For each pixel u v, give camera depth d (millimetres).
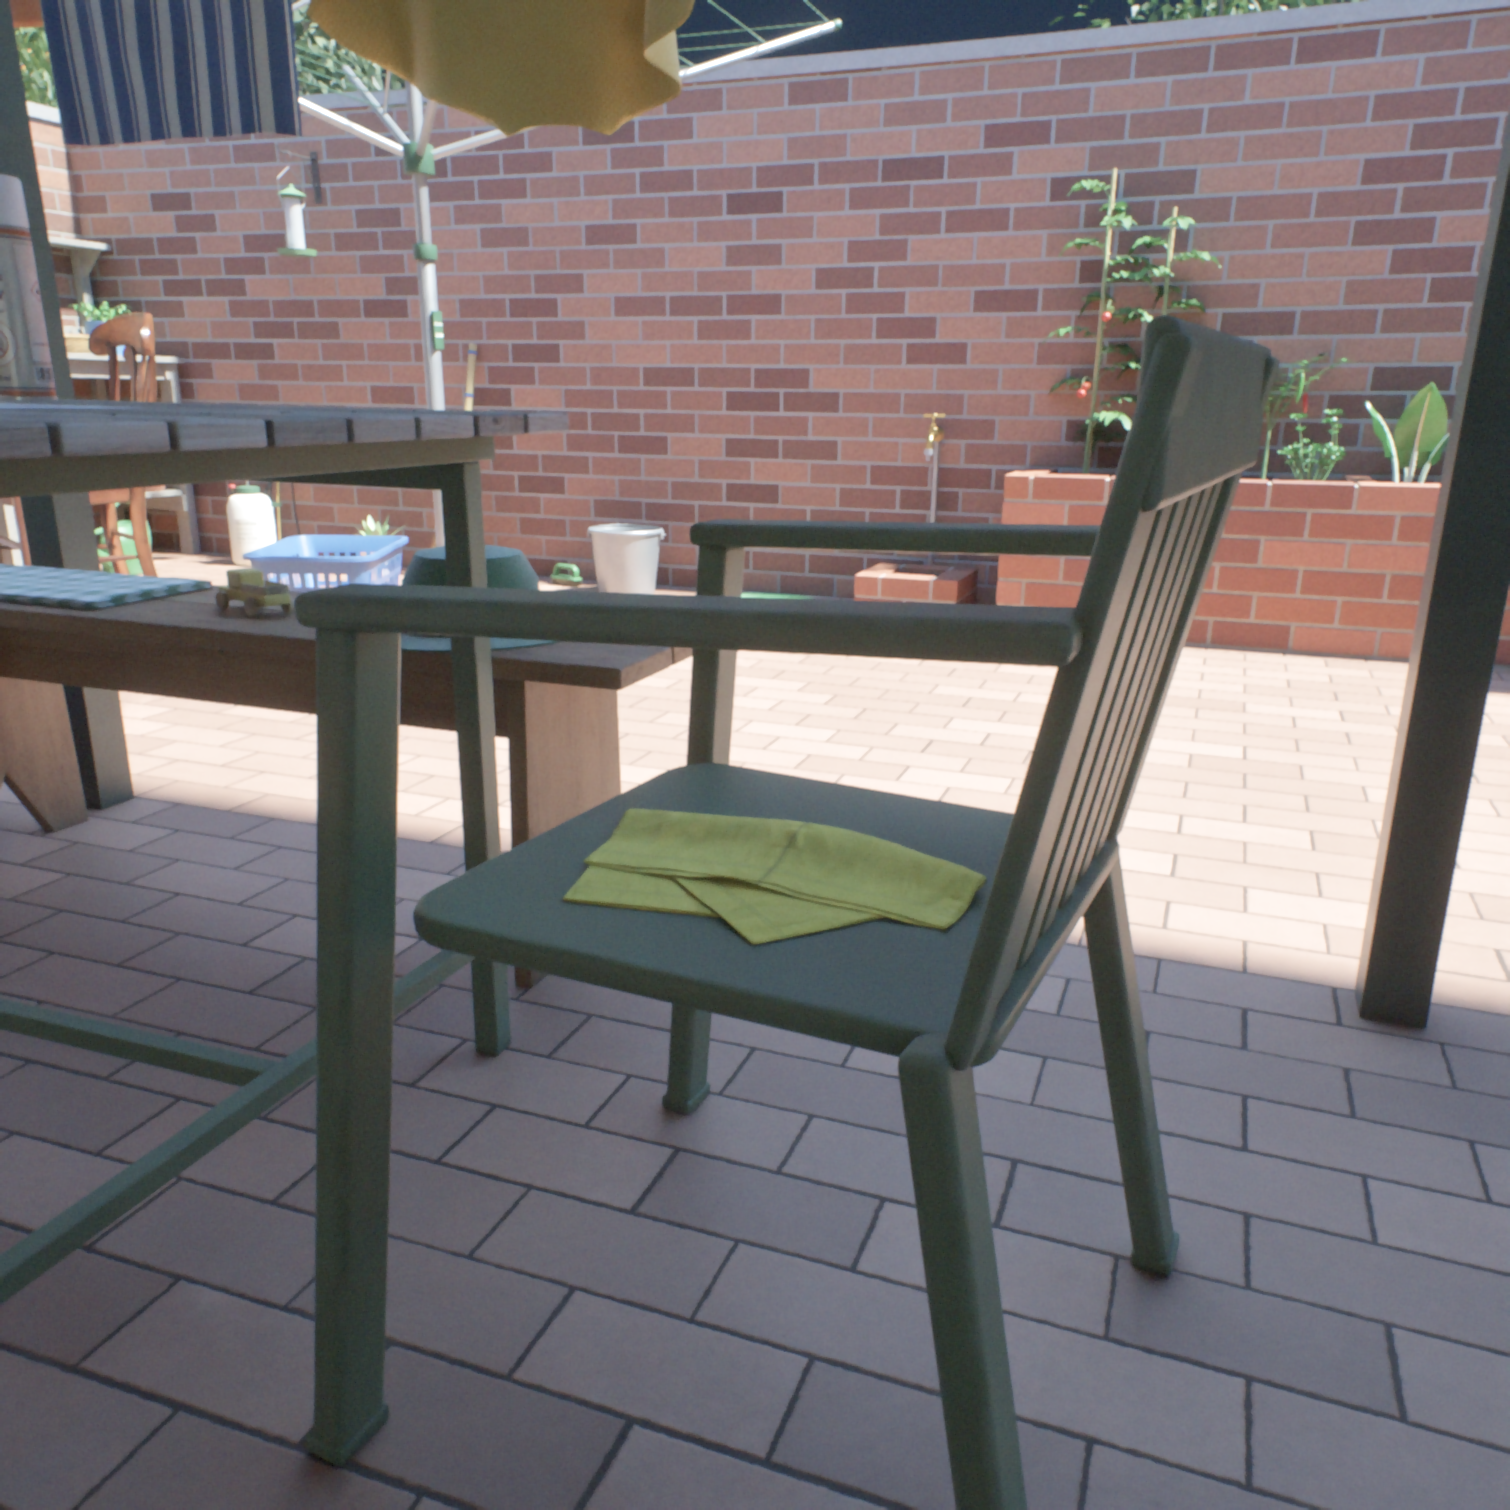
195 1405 972
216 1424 955
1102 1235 1172
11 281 1375
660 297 4677
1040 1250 1150
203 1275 1111
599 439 4921
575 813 1693
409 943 1765
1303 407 3916
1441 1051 1511
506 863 931
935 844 980
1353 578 3686
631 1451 931
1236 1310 1081
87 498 2203
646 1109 1365
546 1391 985
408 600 704
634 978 767
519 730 1547
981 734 2874
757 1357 1020
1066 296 4175
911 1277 1113
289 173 5096
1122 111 3976
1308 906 1929
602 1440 941
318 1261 875
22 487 816
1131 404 4192
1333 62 3751
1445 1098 1411
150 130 1915
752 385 4640
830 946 798
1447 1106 1395
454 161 4827
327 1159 847
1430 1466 933
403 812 2306
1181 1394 991
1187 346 534
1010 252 4201
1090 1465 925
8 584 1900
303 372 5328
